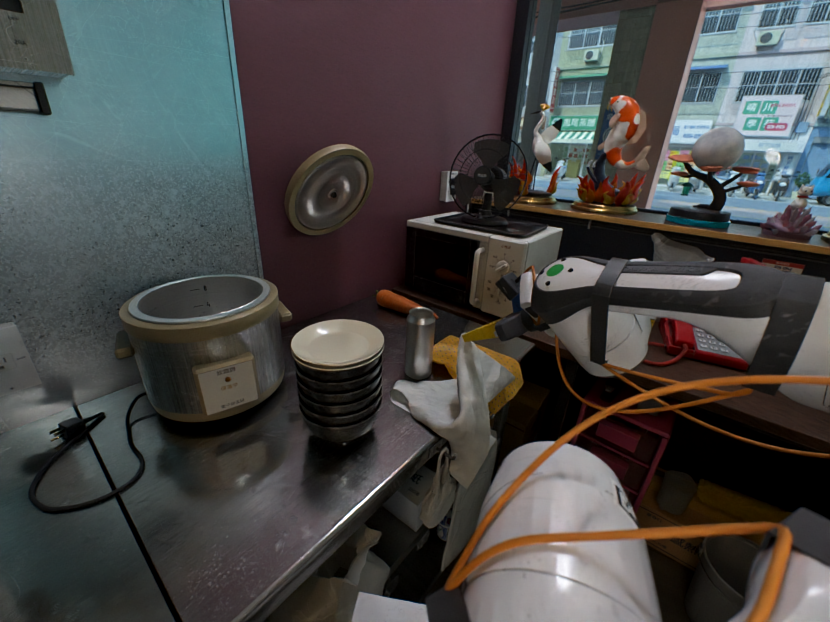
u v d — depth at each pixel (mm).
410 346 820
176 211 766
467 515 847
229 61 761
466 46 1351
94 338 716
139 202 711
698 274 334
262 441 659
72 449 620
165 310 745
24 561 450
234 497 551
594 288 395
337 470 606
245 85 801
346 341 642
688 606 1096
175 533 495
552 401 1691
